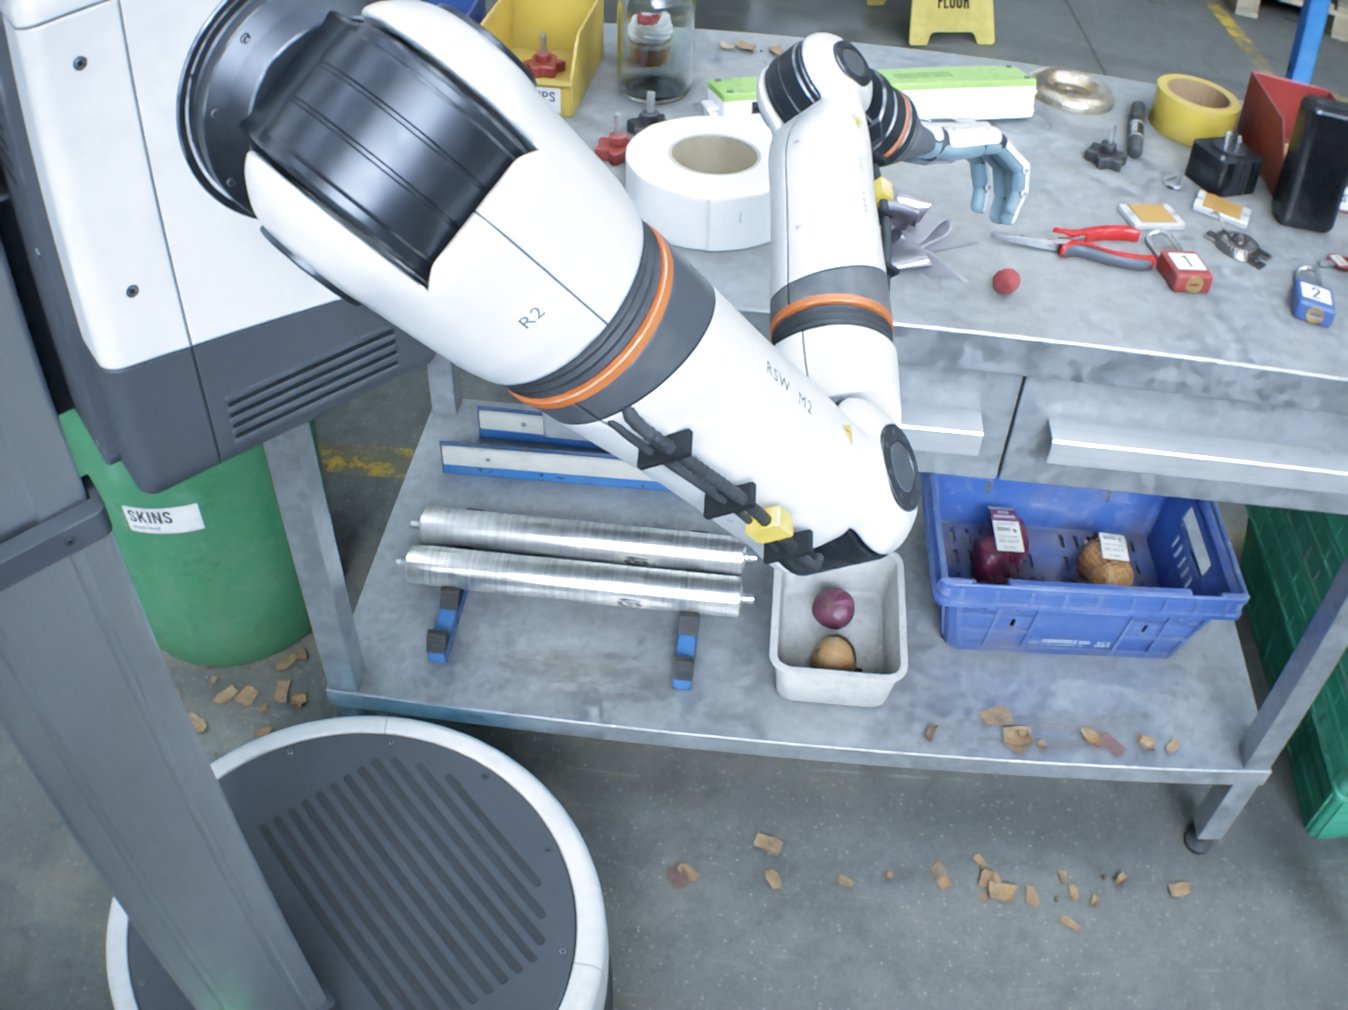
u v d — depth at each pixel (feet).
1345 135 3.366
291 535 3.989
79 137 1.346
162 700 2.244
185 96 1.416
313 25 1.390
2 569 1.818
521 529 4.948
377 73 1.252
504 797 4.015
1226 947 4.452
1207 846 4.796
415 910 3.674
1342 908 4.544
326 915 3.631
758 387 1.754
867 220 2.397
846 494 1.967
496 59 1.295
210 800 2.496
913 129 2.741
